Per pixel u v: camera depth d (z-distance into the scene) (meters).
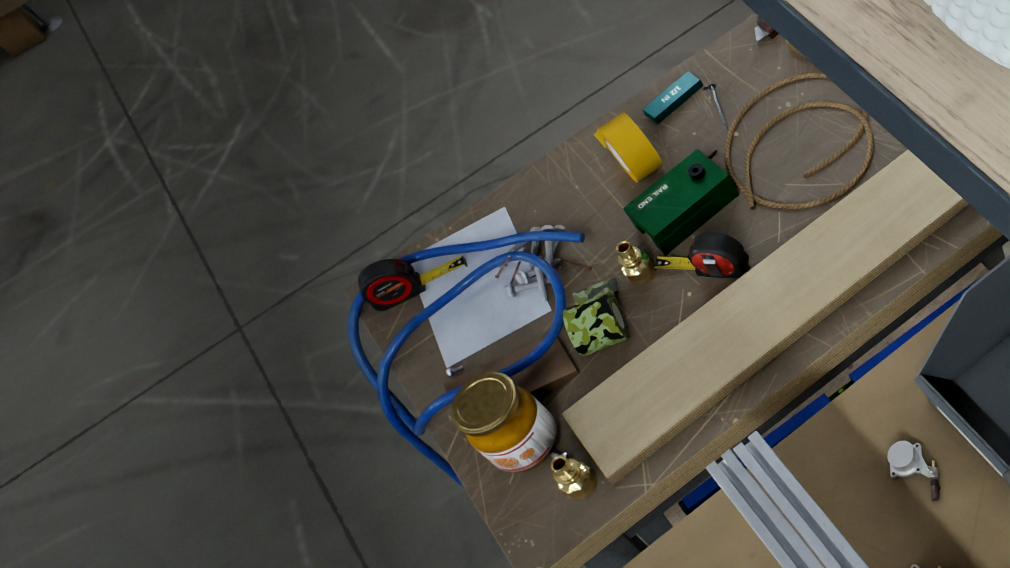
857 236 1.381
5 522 2.443
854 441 1.266
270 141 2.950
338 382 2.515
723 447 1.314
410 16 3.134
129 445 2.504
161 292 2.727
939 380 1.265
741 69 1.594
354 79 3.030
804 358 1.331
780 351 1.331
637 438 1.284
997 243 1.470
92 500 2.441
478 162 2.807
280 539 2.327
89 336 2.686
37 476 2.495
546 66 2.954
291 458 2.427
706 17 2.967
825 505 1.230
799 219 1.440
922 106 0.638
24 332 2.721
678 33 2.950
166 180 2.928
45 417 2.577
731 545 1.221
